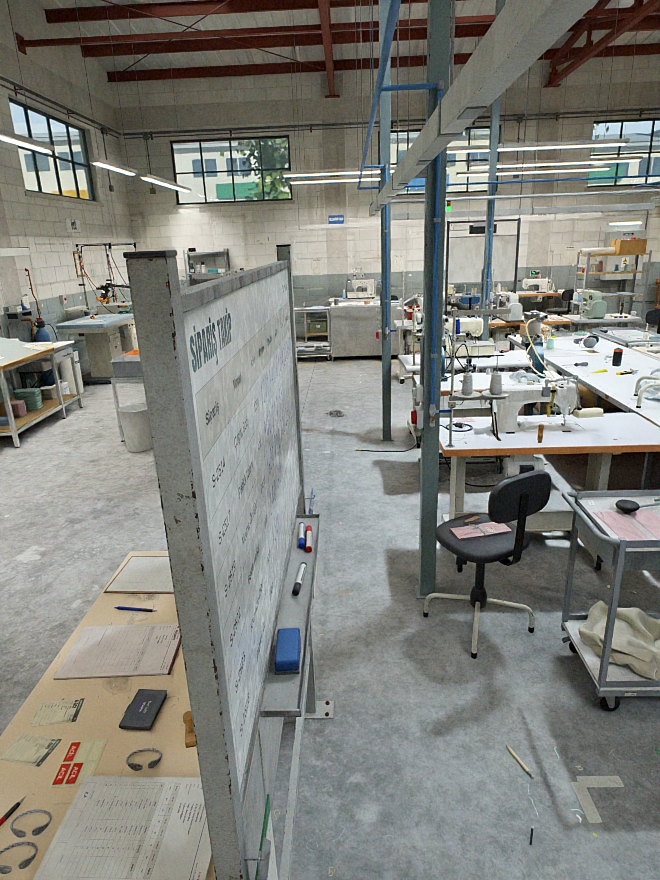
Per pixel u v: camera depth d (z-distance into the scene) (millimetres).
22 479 4871
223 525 817
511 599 3011
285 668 1146
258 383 1157
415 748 2153
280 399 1509
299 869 1753
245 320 1030
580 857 1755
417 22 7169
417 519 3907
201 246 11132
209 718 738
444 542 2622
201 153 10674
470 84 1014
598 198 10648
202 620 689
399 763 2094
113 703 1393
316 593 3128
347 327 8994
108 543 3750
